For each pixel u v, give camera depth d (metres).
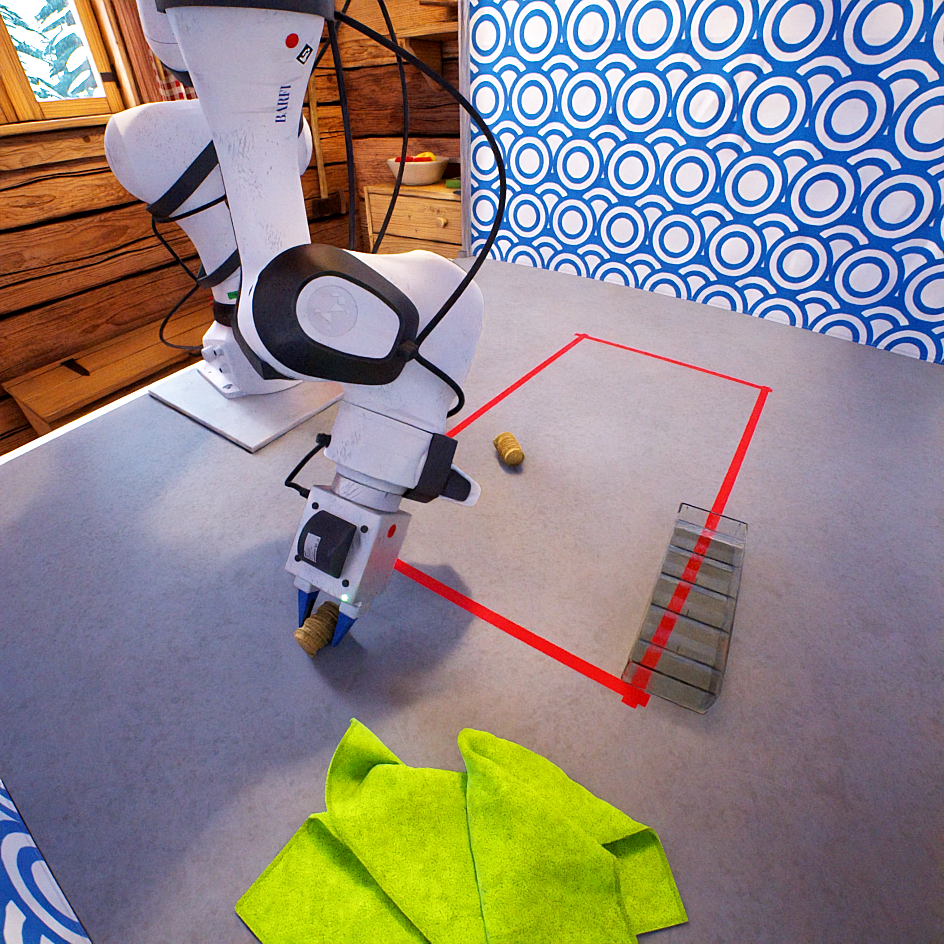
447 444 0.385
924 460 0.617
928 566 0.474
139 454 0.643
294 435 0.669
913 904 0.265
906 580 0.461
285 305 0.294
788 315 0.970
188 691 0.386
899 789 0.316
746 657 0.405
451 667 0.406
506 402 0.726
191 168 0.528
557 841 0.277
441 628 0.436
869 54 0.679
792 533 0.516
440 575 0.482
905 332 0.858
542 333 0.919
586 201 1.082
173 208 0.553
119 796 0.321
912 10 0.625
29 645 0.414
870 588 0.455
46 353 1.329
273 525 0.536
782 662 0.399
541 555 0.500
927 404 0.734
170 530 0.530
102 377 1.252
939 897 0.266
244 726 0.365
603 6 0.841
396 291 0.330
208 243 0.600
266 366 0.357
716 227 0.958
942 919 0.258
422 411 0.369
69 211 1.240
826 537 0.510
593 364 0.820
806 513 0.540
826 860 0.287
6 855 0.256
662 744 0.352
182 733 0.359
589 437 0.657
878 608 0.437
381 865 0.280
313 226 1.942
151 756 0.344
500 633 0.431
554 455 0.627
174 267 1.560
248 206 0.363
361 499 0.379
